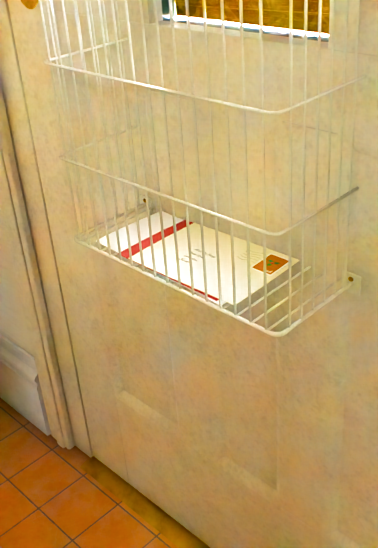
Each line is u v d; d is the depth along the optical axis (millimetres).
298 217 763
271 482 1027
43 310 1304
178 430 1157
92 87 950
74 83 740
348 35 629
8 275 1379
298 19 710
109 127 953
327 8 681
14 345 1495
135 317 1108
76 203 1086
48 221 1178
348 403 839
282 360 882
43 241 1213
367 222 709
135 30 829
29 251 1238
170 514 1295
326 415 863
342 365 817
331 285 742
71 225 1125
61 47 949
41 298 1291
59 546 1270
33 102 1057
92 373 1290
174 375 1088
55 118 1031
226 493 1116
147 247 828
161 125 866
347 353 806
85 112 986
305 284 745
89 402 1352
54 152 1072
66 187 1088
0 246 1351
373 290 738
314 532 983
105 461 1411
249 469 1055
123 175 906
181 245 827
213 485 1135
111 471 1412
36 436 1522
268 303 870
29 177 1156
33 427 1548
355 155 685
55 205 1136
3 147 1141
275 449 986
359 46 625
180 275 768
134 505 1336
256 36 715
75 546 1268
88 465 1432
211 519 1187
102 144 981
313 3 690
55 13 928
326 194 652
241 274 762
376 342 762
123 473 1372
